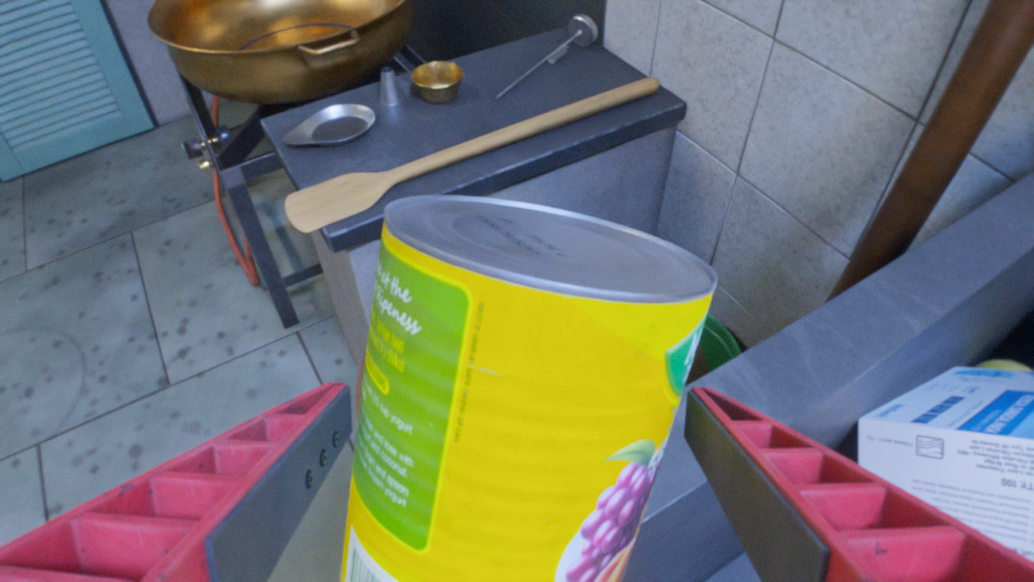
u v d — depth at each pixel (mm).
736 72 812
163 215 1649
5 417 1231
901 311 308
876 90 646
